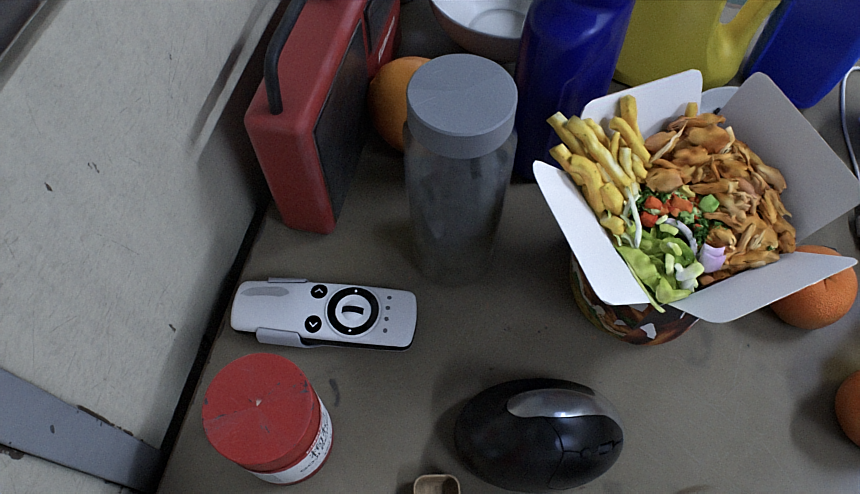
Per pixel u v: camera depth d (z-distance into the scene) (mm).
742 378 426
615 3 372
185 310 434
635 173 374
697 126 377
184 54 366
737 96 383
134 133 333
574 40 378
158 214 375
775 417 412
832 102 547
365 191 508
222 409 340
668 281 351
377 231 489
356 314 430
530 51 398
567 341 443
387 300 437
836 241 477
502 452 365
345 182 476
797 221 359
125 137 326
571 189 374
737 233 359
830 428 407
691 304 337
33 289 278
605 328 437
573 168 367
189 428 418
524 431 359
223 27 405
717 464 399
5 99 240
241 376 349
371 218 495
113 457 361
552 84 407
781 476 393
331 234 489
